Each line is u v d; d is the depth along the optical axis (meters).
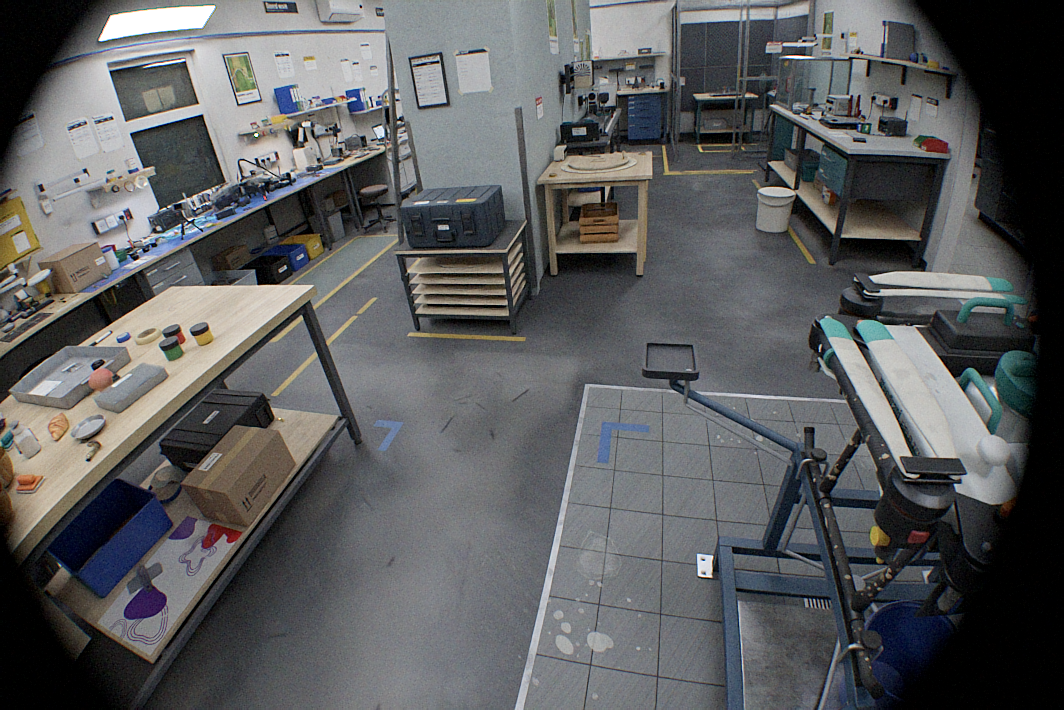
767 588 1.325
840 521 1.622
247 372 3.068
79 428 1.214
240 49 4.456
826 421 2.059
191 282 3.405
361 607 1.596
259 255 4.626
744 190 5.153
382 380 2.795
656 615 1.453
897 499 0.531
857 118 3.819
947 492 0.501
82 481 1.048
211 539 1.664
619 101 8.293
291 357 3.165
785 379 2.348
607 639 1.411
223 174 4.547
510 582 1.622
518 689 1.316
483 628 1.491
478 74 2.760
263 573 1.747
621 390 2.445
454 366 2.828
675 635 1.389
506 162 3.015
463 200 2.727
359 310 3.663
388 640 1.486
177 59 3.864
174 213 3.802
